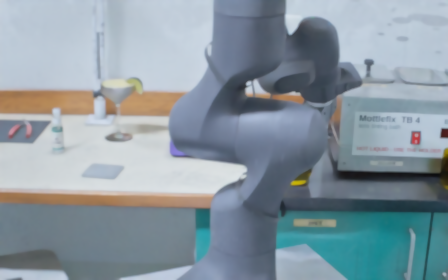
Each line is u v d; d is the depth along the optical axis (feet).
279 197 3.955
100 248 6.882
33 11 6.151
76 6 6.195
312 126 3.739
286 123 3.719
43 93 6.368
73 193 4.940
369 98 5.415
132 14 6.293
